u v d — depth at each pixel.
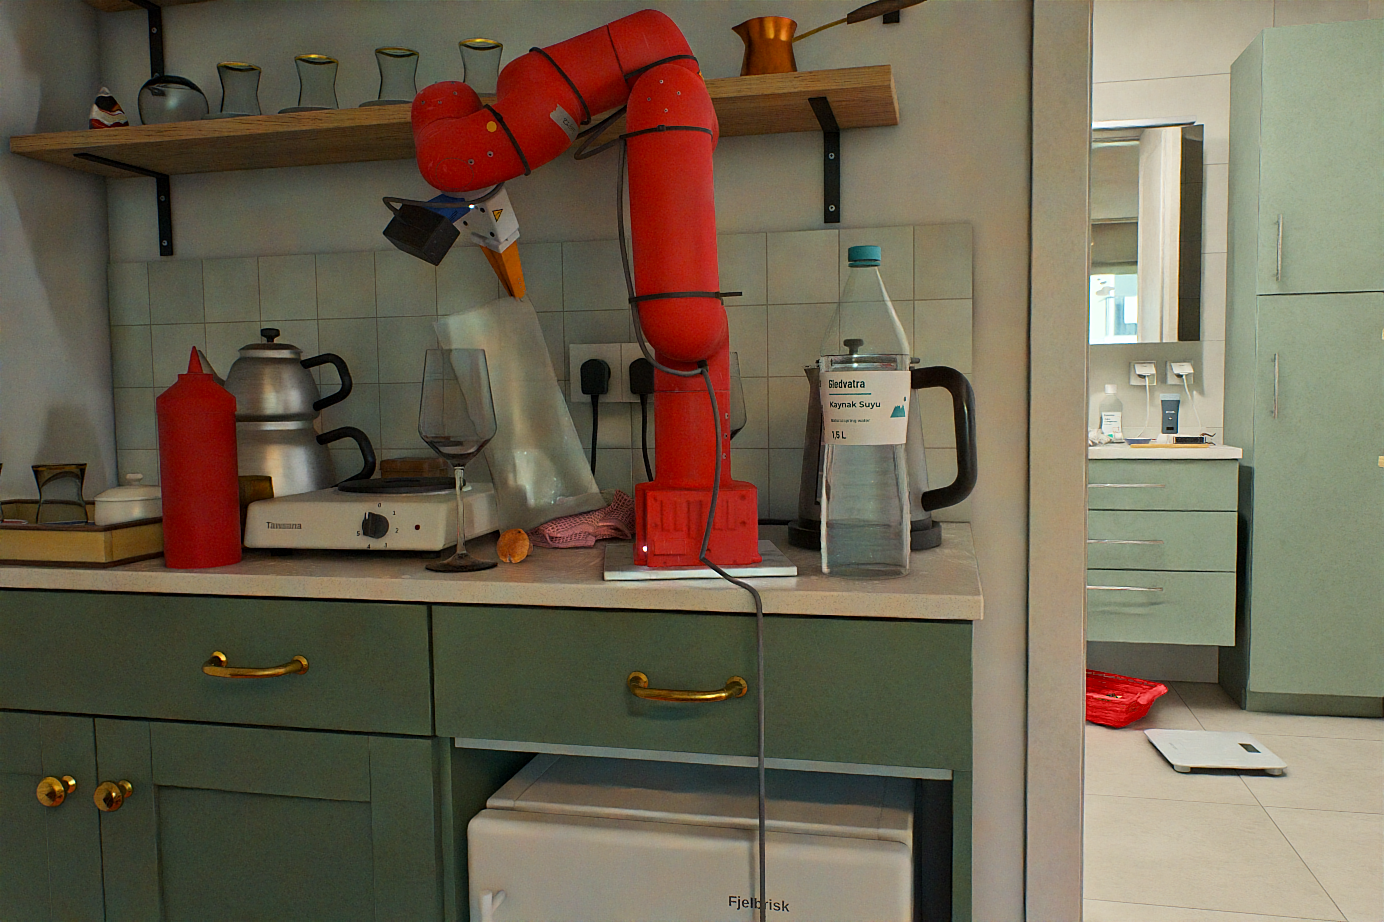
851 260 1.049
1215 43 3.665
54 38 1.636
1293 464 3.340
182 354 1.714
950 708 0.963
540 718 1.054
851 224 1.473
